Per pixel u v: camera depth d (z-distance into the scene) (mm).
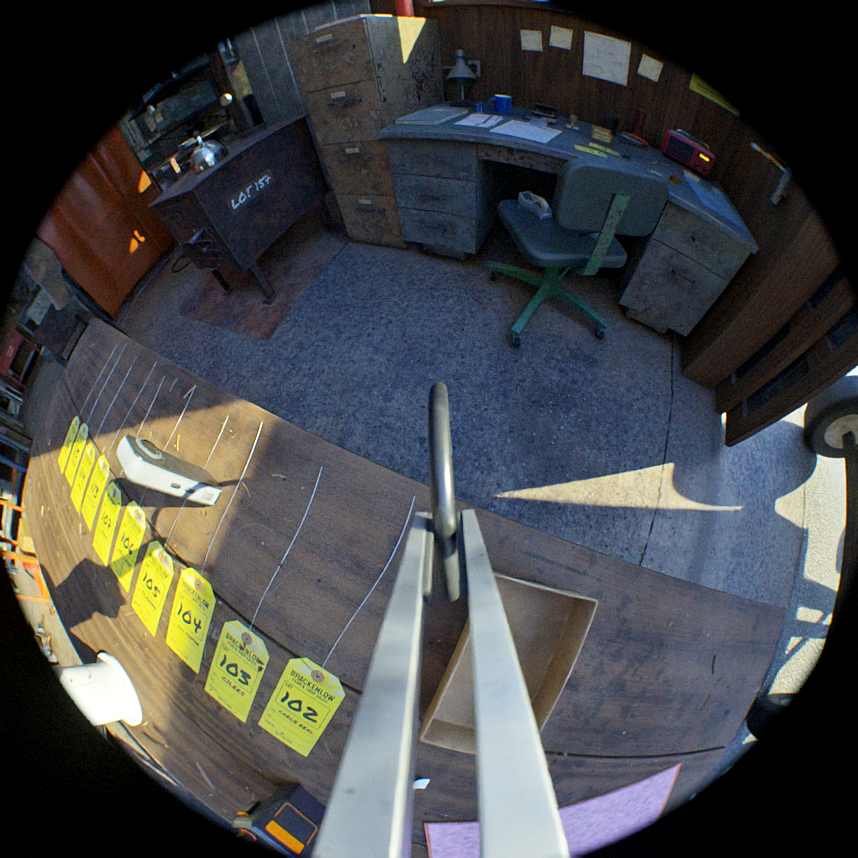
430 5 419
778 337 683
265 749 181
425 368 1284
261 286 1415
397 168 1020
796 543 807
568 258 884
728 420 1046
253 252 1230
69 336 1436
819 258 296
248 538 266
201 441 307
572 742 174
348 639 230
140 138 1184
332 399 1269
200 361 1436
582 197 603
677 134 635
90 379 391
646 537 980
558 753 174
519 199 971
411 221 1294
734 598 198
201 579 251
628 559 961
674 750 140
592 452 1113
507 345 1297
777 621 168
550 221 947
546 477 1097
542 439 1146
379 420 1220
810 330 459
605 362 1240
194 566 257
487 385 1238
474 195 1041
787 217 345
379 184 1175
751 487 970
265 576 253
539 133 761
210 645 226
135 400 343
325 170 1777
